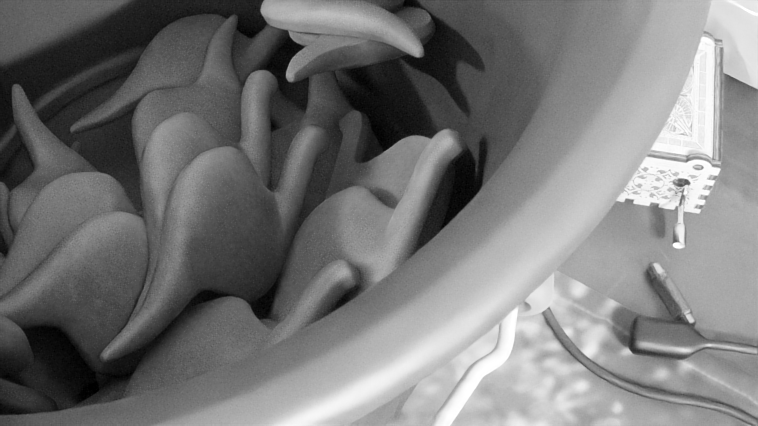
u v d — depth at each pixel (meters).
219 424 0.177
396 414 0.409
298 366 0.184
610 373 0.425
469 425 0.420
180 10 0.486
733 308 0.442
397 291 0.195
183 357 0.348
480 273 0.189
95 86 0.491
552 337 0.436
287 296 0.380
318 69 0.369
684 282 0.447
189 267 0.353
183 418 0.179
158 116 0.418
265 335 0.351
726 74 0.495
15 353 0.333
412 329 0.185
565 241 0.194
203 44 0.464
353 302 0.204
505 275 0.189
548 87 0.244
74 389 0.394
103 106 0.453
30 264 0.365
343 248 0.370
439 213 0.380
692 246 0.455
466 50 0.395
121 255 0.359
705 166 0.429
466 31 0.390
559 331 0.432
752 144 0.478
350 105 0.453
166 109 0.420
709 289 0.446
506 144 0.342
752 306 0.442
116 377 0.375
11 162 0.470
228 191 0.364
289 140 0.441
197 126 0.381
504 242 0.192
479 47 0.381
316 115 0.448
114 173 0.466
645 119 0.204
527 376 0.429
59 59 0.481
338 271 0.354
